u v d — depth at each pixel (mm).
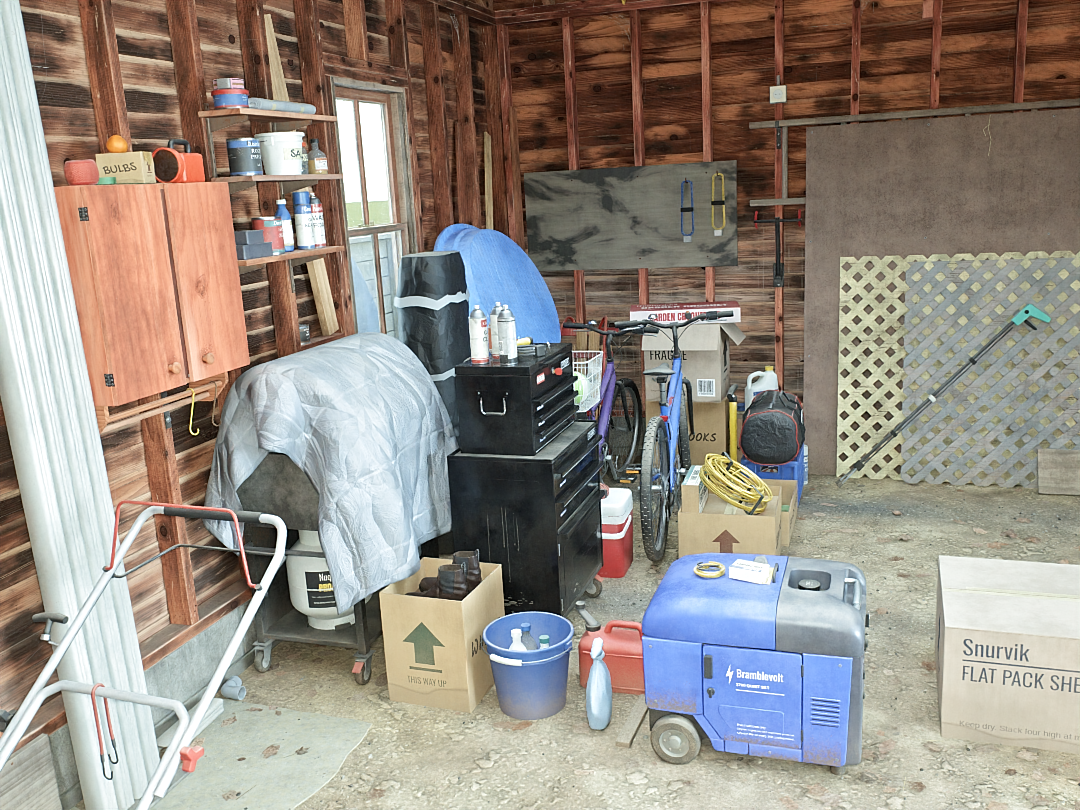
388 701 3394
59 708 2872
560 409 3855
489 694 3403
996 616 2965
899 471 5497
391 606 3304
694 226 5778
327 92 4138
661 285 6038
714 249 5771
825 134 5377
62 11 2920
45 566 2621
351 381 3402
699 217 5757
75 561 2674
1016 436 5207
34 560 2629
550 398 3647
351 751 3105
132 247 2770
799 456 5108
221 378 3270
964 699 2952
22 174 2521
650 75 5775
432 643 3277
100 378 2730
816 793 2760
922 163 5240
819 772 2857
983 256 5196
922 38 5279
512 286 5297
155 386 2870
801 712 2773
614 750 3025
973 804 2676
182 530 3330
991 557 4328
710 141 5666
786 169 5514
